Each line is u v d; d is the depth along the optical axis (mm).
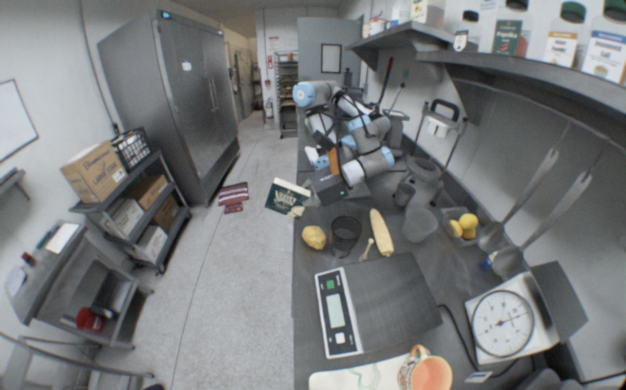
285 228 1693
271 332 943
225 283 1213
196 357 723
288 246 1528
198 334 858
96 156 624
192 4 1431
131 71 805
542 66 95
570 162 150
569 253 139
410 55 836
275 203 468
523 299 157
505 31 158
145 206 1110
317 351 282
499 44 191
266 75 3184
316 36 1586
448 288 361
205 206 1923
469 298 321
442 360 177
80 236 472
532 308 132
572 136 133
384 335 252
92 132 772
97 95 737
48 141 391
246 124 4452
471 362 187
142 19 571
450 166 691
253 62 5239
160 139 1249
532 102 166
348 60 1779
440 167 721
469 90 425
